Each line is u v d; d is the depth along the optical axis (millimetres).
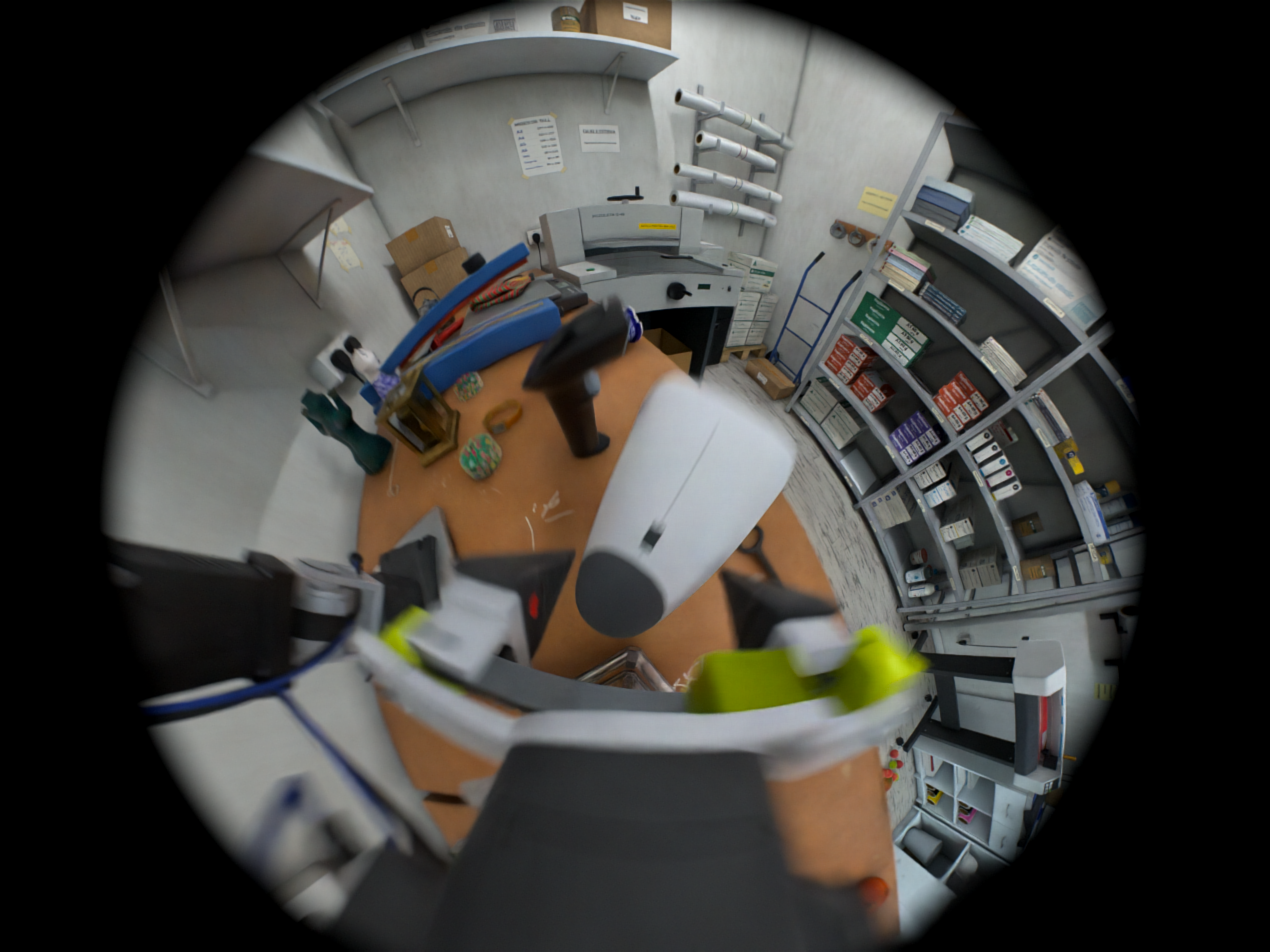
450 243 380
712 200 517
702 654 188
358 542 245
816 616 52
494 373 354
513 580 58
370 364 168
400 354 240
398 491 274
